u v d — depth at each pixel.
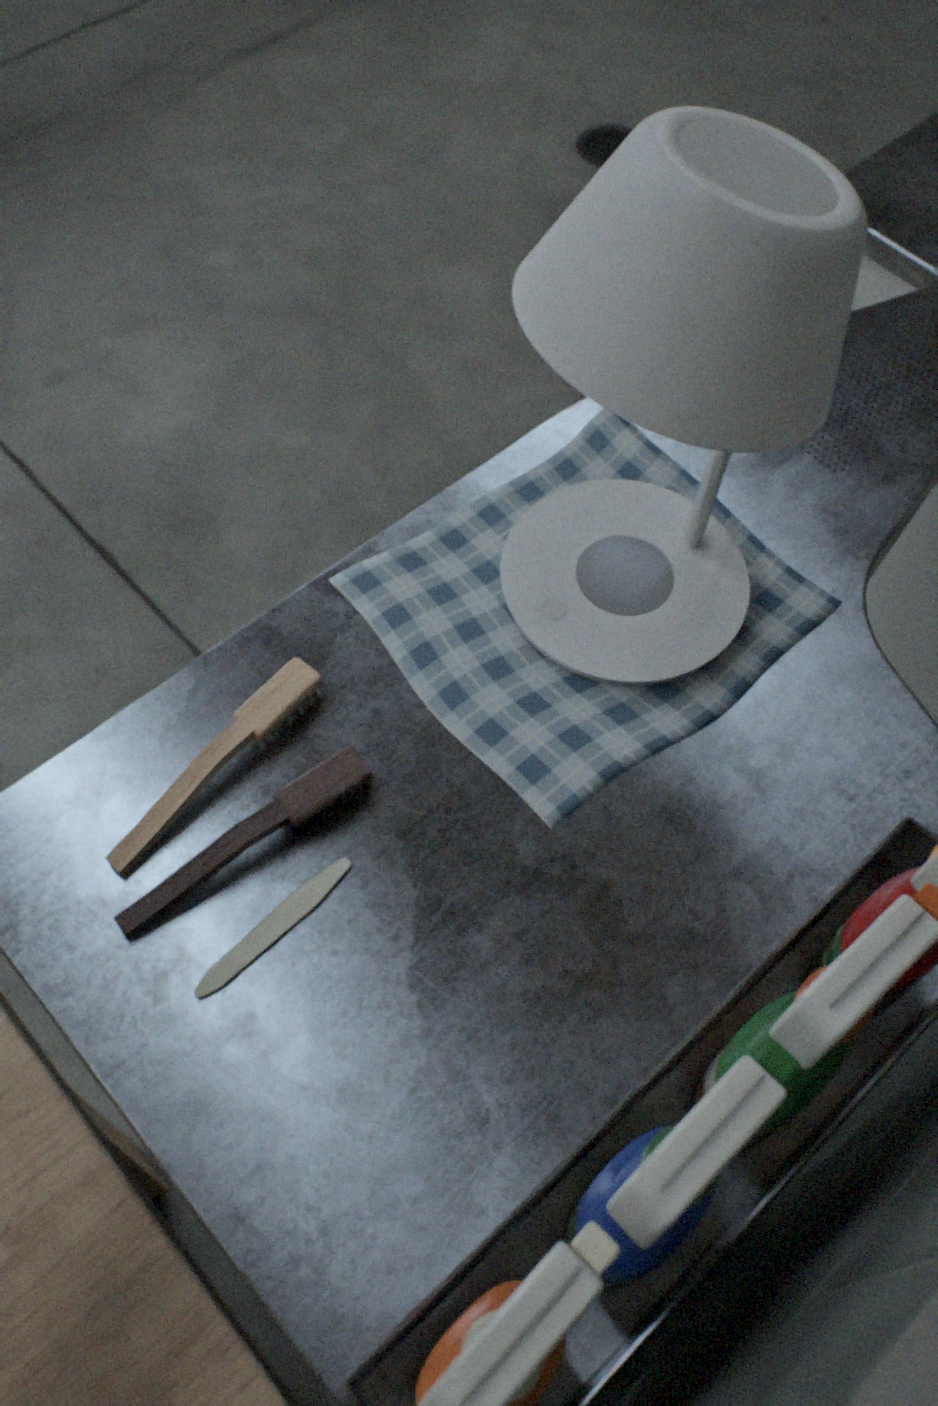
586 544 0.915
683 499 0.942
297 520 2.121
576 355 0.629
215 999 0.748
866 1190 0.702
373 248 2.500
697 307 0.596
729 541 0.921
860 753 0.846
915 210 1.188
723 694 0.868
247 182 2.606
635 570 0.904
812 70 2.857
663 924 0.778
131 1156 1.378
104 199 2.568
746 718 0.859
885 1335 0.406
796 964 0.761
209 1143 0.703
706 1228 0.680
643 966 0.763
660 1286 0.665
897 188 1.206
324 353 2.338
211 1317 0.692
